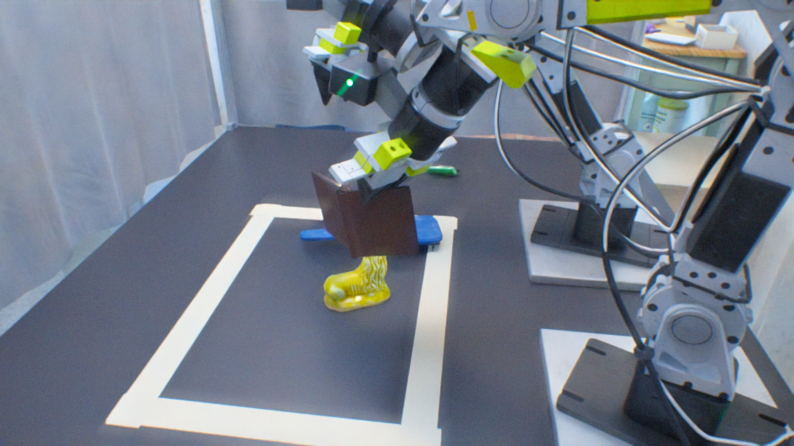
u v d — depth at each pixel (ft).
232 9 4.207
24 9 2.493
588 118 2.491
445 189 3.572
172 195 3.514
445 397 2.051
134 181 3.396
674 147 5.382
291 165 3.917
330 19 4.201
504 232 3.095
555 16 1.406
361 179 1.919
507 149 4.160
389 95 1.822
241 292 2.620
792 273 4.255
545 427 1.930
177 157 3.805
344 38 2.268
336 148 4.191
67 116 2.796
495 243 2.994
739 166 1.389
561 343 2.226
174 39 3.771
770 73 1.295
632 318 2.441
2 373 2.164
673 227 1.728
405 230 2.155
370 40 1.767
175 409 2.005
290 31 4.210
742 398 1.928
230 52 4.394
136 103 3.416
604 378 2.015
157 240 3.035
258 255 2.900
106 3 3.006
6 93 2.378
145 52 3.361
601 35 1.575
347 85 1.807
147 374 2.157
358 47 2.468
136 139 3.457
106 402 2.035
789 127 1.276
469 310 2.495
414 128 1.743
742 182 1.361
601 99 4.145
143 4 3.289
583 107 2.467
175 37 3.779
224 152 4.133
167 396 2.060
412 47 1.625
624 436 1.804
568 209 3.149
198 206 3.382
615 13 1.325
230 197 3.486
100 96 3.060
